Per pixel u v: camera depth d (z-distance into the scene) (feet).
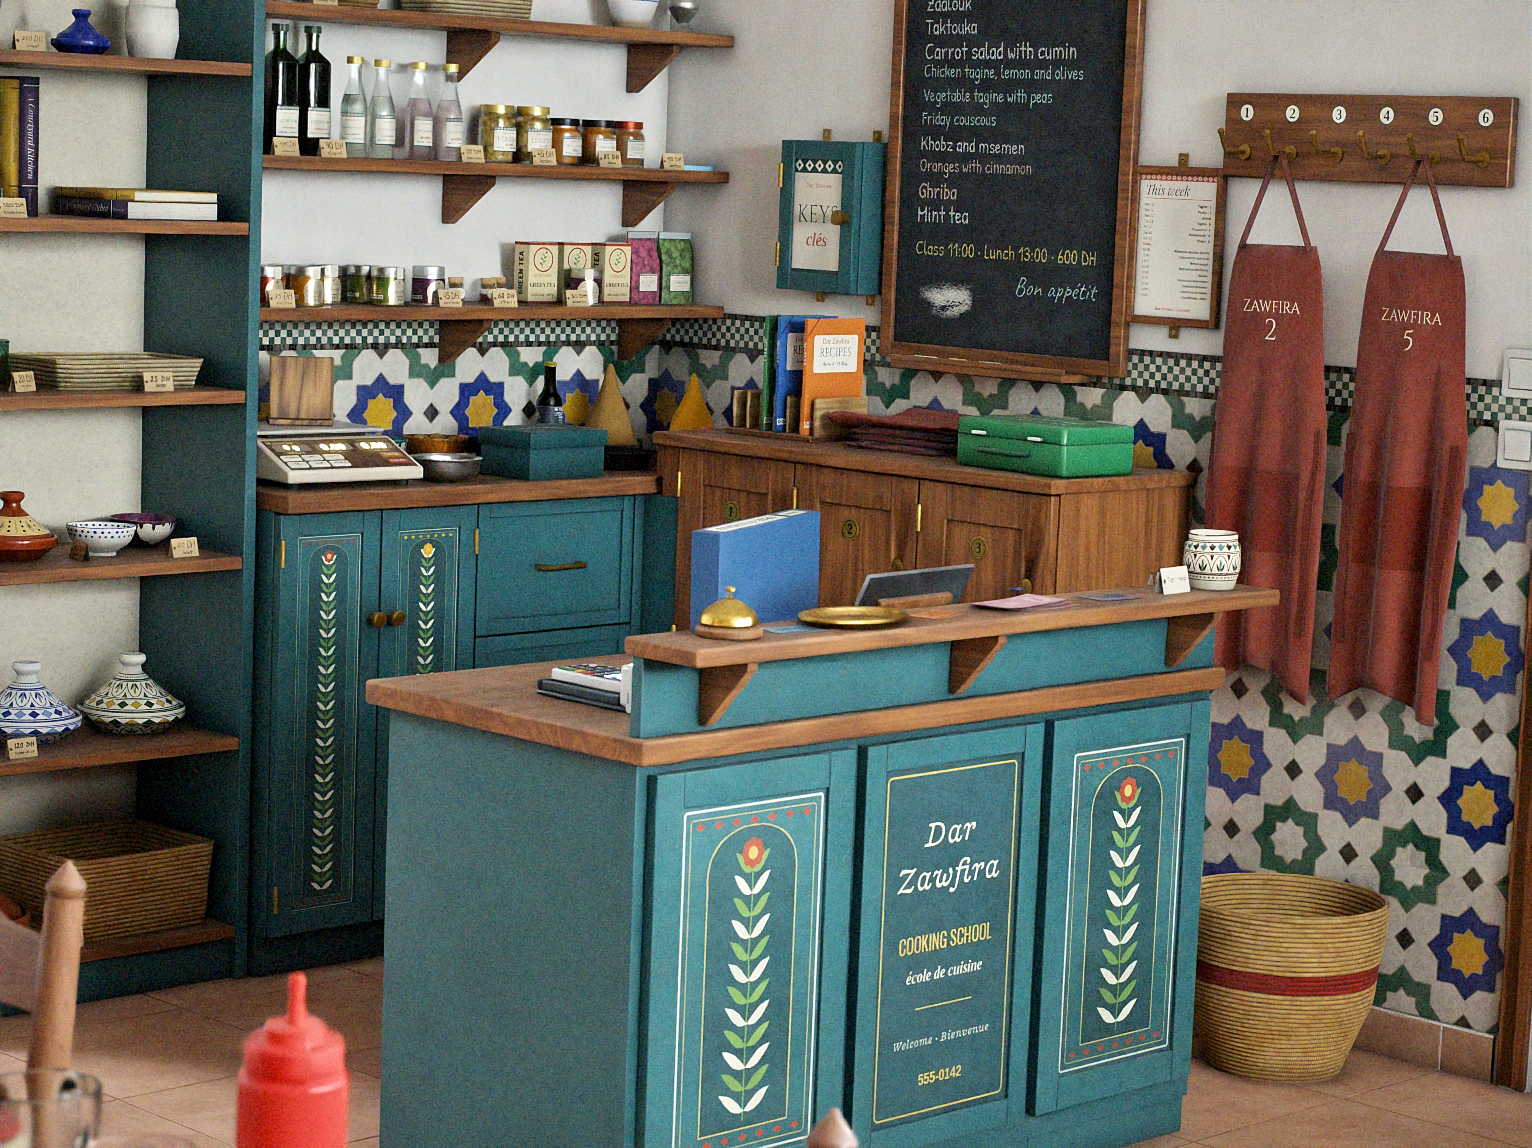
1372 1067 18.945
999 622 15.396
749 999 15.010
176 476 20.025
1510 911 18.508
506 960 15.145
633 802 14.438
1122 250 20.149
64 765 18.885
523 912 15.038
